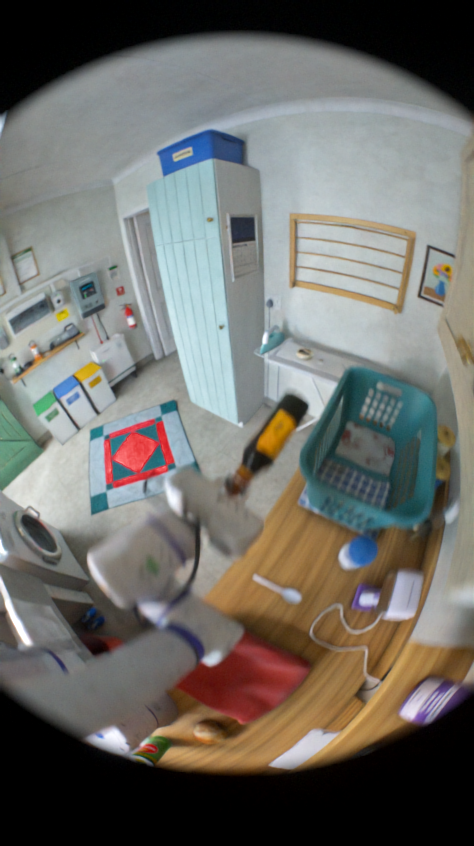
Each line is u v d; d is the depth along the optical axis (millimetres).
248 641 372
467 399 269
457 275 386
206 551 1364
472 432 224
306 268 1258
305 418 2158
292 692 253
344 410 920
